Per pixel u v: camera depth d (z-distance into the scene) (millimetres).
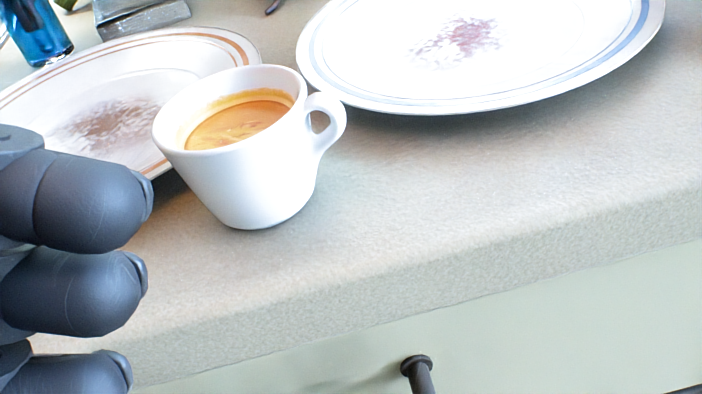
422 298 235
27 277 93
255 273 231
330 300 227
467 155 258
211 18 454
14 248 95
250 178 222
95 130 342
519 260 230
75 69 400
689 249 268
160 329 224
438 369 297
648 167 229
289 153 226
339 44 346
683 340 316
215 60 367
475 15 349
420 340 279
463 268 228
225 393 281
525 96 255
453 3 368
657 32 301
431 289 233
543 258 232
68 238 82
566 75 261
